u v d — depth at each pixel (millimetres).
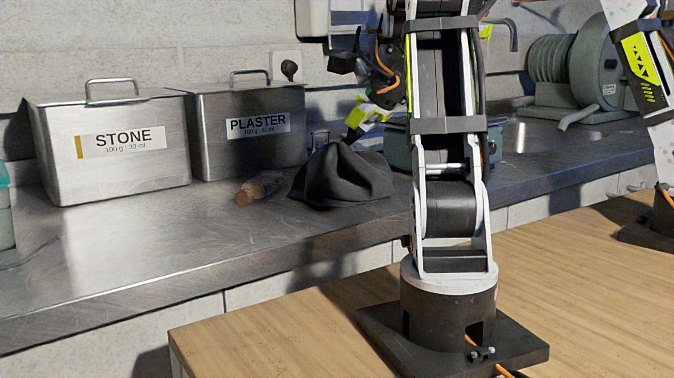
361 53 841
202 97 984
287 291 751
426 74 571
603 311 589
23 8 1001
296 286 758
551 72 1705
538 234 820
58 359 590
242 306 713
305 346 536
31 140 1055
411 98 534
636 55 750
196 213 846
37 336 553
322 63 1349
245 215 830
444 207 496
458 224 499
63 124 861
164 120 952
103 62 1057
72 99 893
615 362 497
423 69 572
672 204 732
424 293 487
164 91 999
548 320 573
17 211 880
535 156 1180
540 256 739
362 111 813
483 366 471
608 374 480
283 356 520
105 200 930
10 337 538
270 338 552
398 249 861
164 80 1133
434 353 492
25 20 1007
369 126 874
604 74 1535
